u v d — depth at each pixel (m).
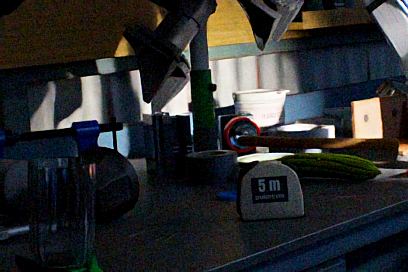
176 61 1.841
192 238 1.274
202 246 1.227
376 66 2.870
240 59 2.434
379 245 2.292
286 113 2.418
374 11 1.678
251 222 1.346
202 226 1.341
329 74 2.690
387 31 1.670
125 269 1.139
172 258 1.177
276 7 1.915
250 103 2.135
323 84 2.686
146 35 1.865
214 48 2.270
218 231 1.304
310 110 2.490
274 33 2.005
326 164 1.606
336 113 2.022
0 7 1.415
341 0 2.388
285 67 2.562
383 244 2.286
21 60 1.811
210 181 1.661
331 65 2.691
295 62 2.570
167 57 1.799
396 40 1.663
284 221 1.338
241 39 2.271
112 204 1.379
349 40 2.672
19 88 1.854
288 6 1.921
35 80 1.891
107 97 2.088
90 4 1.935
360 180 1.589
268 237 1.252
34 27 1.833
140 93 2.170
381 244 2.289
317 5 2.331
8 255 1.243
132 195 1.403
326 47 2.684
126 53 2.006
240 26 2.268
